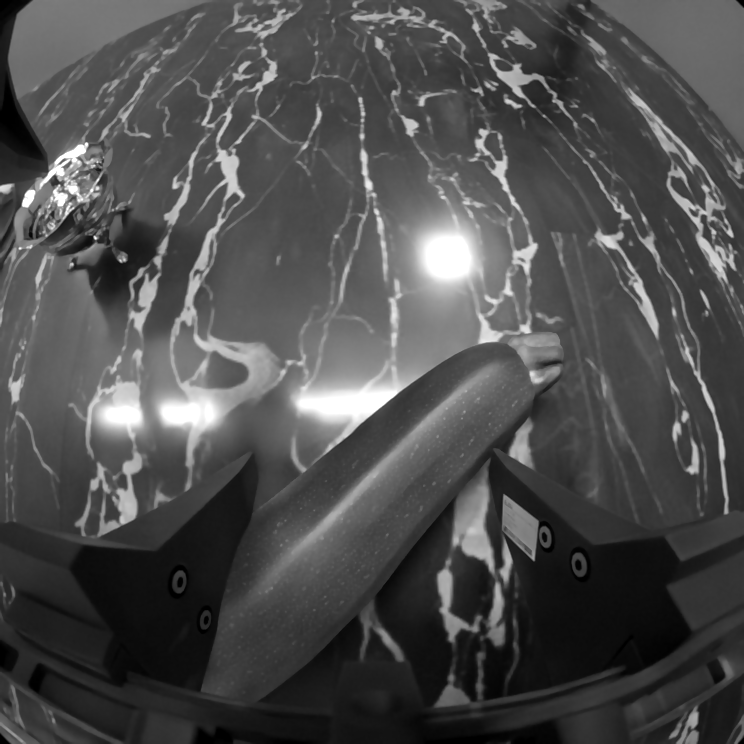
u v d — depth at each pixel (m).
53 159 0.253
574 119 0.214
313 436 0.155
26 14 0.222
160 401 0.163
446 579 0.134
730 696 0.086
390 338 0.166
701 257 0.173
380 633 0.128
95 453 0.157
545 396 0.154
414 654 0.124
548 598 0.082
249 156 0.212
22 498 0.150
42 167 0.092
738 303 0.162
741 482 0.131
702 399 0.147
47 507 0.148
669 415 0.147
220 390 0.163
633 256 0.174
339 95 0.229
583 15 0.307
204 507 0.087
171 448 0.156
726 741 0.069
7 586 0.132
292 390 0.161
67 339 0.179
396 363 0.162
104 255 0.196
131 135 0.241
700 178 0.196
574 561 0.072
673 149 0.206
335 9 0.301
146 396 0.165
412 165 0.200
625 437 0.146
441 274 0.175
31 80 0.374
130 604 0.056
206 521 0.088
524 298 0.169
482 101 0.221
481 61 0.242
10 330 0.187
